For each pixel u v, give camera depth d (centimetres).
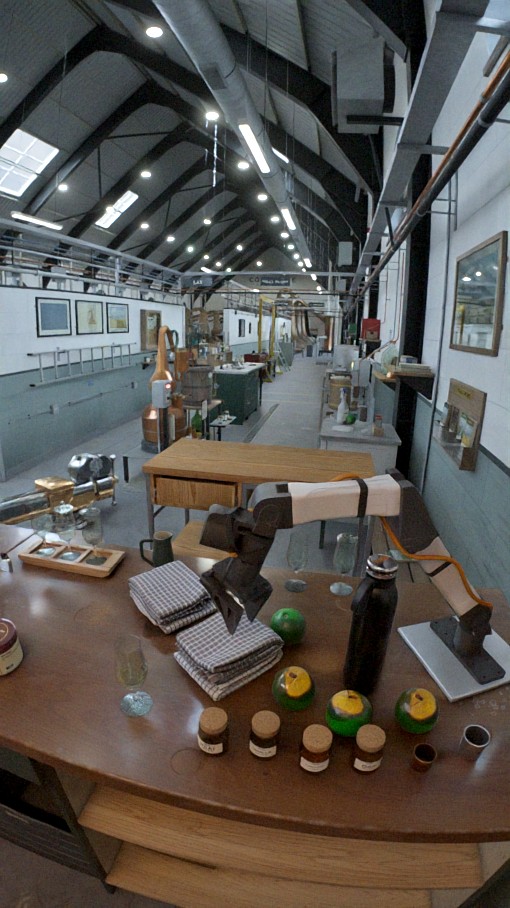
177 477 208.1
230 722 65.6
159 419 418.4
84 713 65.1
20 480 423.9
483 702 67.1
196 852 71.5
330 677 75.9
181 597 90.8
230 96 480.9
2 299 385.7
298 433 645.3
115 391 641.5
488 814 45.7
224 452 207.2
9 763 66.9
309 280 4371.0
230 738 62.4
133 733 62.2
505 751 56.0
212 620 82.8
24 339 427.5
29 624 86.3
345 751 59.7
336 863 68.8
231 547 67.5
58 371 495.1
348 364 554.0
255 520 66.0
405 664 78.5
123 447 552.0
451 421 210.2
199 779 54.7
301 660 80.5
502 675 70.7
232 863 69.4
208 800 51.4
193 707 68.5
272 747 57.3
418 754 57.2
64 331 495.5
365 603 65.0
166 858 95.0
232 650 74.3
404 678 74.8
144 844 72.6
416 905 77.7
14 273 401.0
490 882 56.3
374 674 69.0
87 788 81.5
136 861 93.0
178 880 88.5
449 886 59.7
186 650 75.8
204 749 58.4
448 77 130.2
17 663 73.2
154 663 78.5
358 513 66.8
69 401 524.5
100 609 93.9
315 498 65.8
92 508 365.0
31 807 114.2
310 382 1261.9
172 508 371.2
